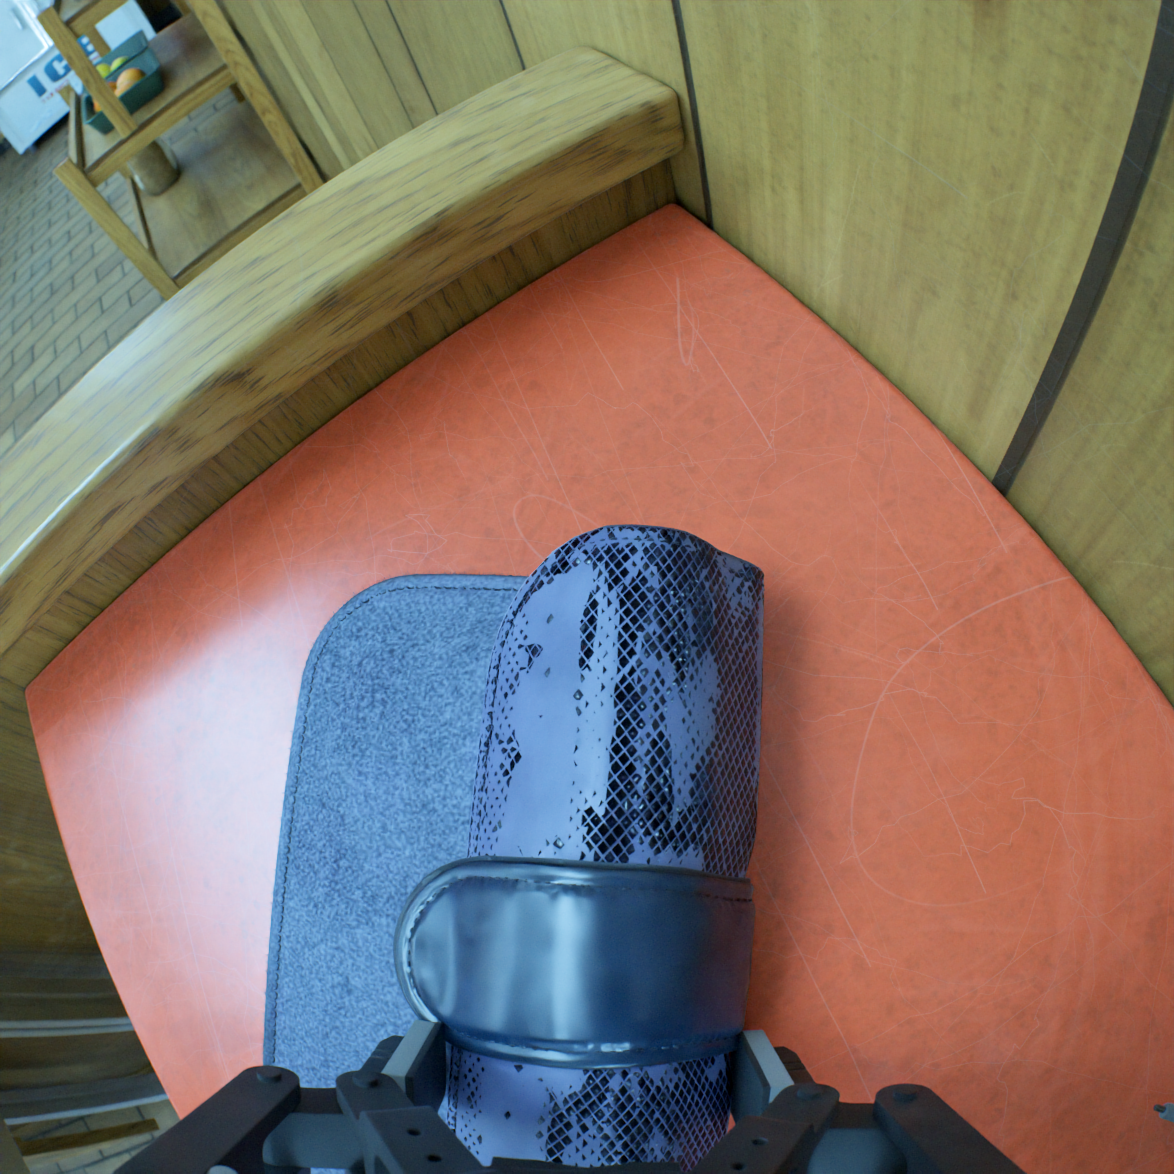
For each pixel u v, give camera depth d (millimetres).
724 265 258
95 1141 735
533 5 248
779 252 244
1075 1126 139
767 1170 88
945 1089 154
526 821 169
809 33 148
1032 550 201
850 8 130
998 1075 152
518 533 236
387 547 244
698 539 186
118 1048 790
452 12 315
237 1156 89
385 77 517
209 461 251
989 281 161
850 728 196
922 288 188
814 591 211
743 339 245
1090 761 176
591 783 162
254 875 214
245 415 228
